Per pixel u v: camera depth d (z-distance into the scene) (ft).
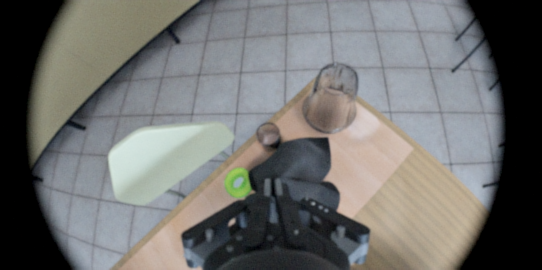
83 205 4.182
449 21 4.182
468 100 3.568
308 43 4.546
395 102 3.811
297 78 4.308
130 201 1.843
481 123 3.386
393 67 4.048
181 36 5.266
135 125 4.604
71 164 4.595
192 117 4.415
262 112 4.188
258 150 1.423
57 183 4.503
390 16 4.454
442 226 1.088
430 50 4.029
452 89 3.693
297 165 0.886
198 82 4.685
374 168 1.265
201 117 4.379
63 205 4.274
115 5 3.432
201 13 5.430
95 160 4.498
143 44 4.391
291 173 0.825
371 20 4.493
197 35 5.176
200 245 0.429
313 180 1.128
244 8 5.225
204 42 5.053
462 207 1.096
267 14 5.020
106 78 4.281
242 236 0.388
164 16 4.286
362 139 1.334
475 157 3.233
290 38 4.667
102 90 5.168
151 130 1.414
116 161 1.416
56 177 4.566
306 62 4.396
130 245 3.738
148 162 1.616
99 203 4.137
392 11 4.492
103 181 4.291
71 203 4.252
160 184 1.920
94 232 3.938
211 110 4.395
